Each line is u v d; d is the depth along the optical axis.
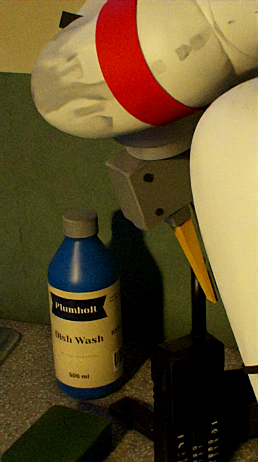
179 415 0.937
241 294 0.519
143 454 1.014
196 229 1.132
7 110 1.140
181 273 1.159
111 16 0.654
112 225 1.160
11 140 1.153
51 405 1.092
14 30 1.099
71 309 1.053
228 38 0.637
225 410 1.012
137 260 1.169
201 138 0.526
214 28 0.638
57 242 1.190
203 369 0.933
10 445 1.035
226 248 0.519
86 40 0.670
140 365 1.153
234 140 0.508
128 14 0.643
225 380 1.052
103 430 0.997
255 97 0.515
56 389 1.118
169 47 0.630
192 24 0.633
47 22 1.084
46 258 1.203
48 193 1.167
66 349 1.076
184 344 0.922
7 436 1.048
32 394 1.111
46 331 1.225
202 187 0.526
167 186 0.819
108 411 1.079
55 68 0.705
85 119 0.714
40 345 1.198
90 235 1.040
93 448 0.987
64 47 0.692
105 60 0.651
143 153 0.798
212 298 0.905
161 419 0.941
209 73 0.643
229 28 0.629
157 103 0.653
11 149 1.158
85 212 1.049
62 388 1.104
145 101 0.653
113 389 1.102
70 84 0.699
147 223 0.821
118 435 1.043
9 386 1.126
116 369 1.096
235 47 0.641
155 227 1.145
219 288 0.542
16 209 1.188
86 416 1.017
